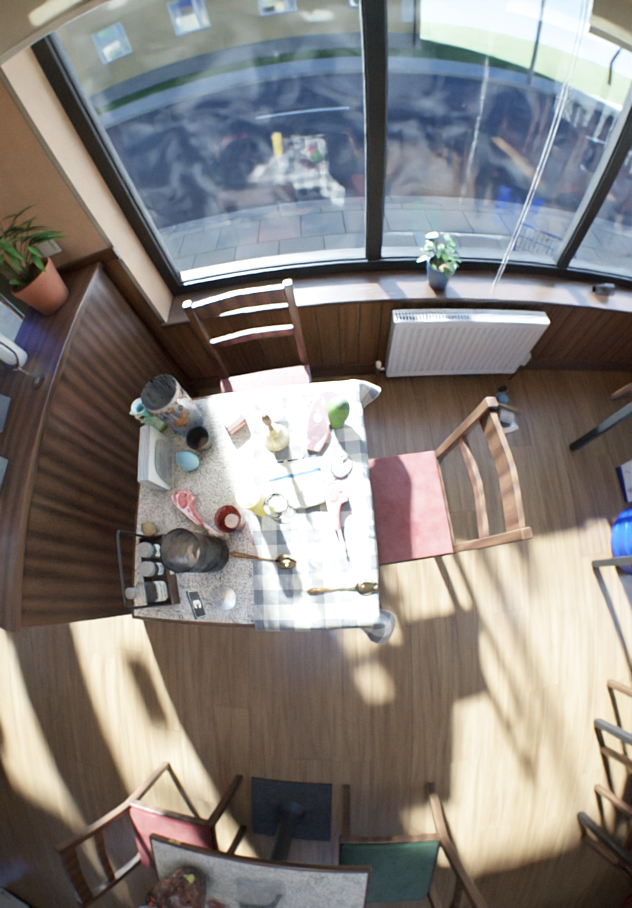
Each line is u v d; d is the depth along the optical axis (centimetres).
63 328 88.1
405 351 148.5
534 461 158.0
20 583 63.8
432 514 112.2
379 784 114.0
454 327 130.1
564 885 59.3
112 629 153.0
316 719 129.8
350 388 100.2
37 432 75.5
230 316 136.2
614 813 76.8
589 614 127.5
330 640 142.4
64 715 136.1
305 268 133.9
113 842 103.1
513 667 126.1
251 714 133.2
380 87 62.2
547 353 160.5
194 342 154.8
